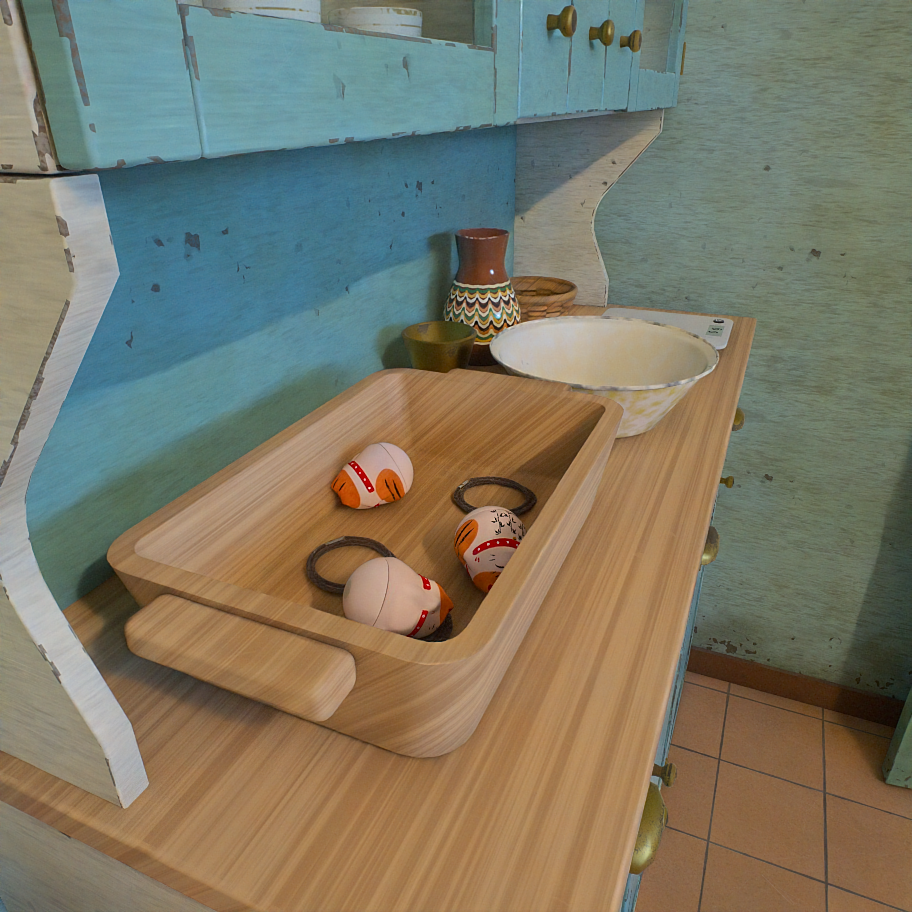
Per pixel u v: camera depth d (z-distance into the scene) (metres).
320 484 0.654
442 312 1.082
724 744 1.527
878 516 1.399
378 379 0.743
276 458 0.600
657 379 0.943
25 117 0.226
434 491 0.706
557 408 0.700
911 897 1.233
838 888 1.248
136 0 0.227
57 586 0.566
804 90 1.163
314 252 0.802
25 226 0.246
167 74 0.243
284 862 0.383
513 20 0.506
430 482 0.722
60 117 0.222
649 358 0.961
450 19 0.530
